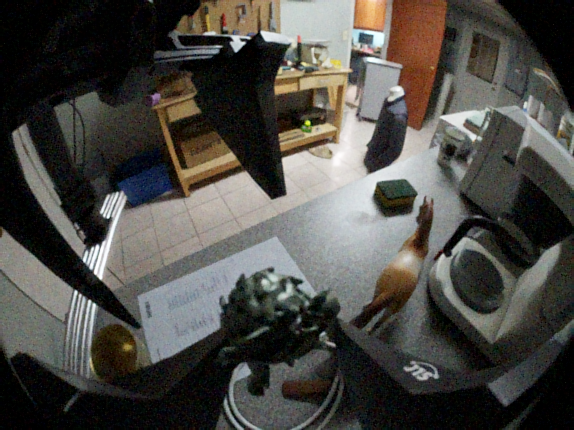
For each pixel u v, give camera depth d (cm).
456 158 69.5
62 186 28.4
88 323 30.2
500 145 38.5
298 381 28.0
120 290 37.6
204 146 183.2
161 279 39.7
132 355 22.0
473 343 28.7
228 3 138.7
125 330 20.4
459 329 31.5
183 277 40.0
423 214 30.3
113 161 181.4
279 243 45.2
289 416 25.2
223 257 43.2
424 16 179.3
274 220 49.4
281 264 42.0
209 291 38.3
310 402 26.5
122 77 5.9
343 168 218.4
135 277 139.4
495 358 24.4
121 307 5.3
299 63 178.3
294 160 227.5
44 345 57.2
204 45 9.3
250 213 178.6
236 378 28.8
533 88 168.0
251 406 26.1
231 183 204.2
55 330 71.7
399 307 25.4
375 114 280.1
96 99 136.7
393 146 174.4
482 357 27.2
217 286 39.0
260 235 46.7
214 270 41.2
